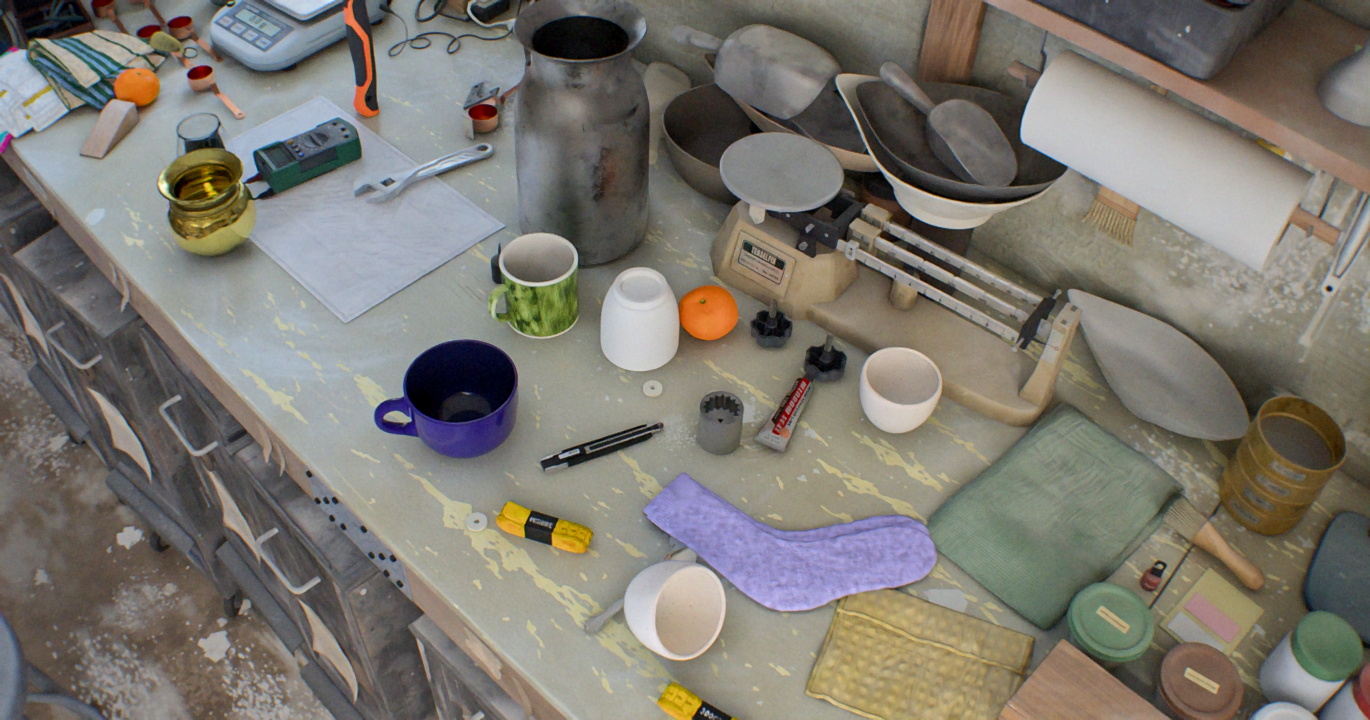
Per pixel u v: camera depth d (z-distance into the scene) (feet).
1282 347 4.033
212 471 5.573
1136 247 4.300
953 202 3.894
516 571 3.686
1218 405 4.128
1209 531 3.757
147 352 5.189
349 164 5.151
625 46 4.344
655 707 3.366
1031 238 4.657
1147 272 4.321
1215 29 2.757
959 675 3.464
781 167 4.436
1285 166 3.015
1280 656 3.326
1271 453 3.651
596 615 3.555
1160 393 4.280
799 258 4.426
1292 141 2.763
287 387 4.199
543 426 4.120
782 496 3.940
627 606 3.404
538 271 4.543
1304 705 3.292
